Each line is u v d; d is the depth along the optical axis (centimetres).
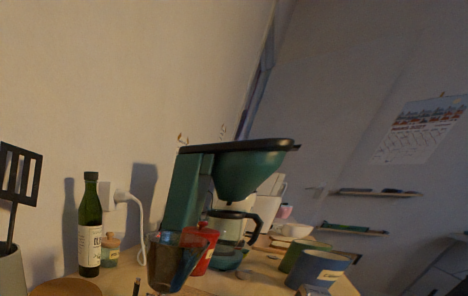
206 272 55.7
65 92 37.0
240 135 206.3
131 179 64.3
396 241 171.7
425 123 145.3
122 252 70.1
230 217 52.9
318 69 159.7
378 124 158.1
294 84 169.9
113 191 52.6
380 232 171.7
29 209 39.6
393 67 139.9
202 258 49.8
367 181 170.8
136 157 62.2
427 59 137.3
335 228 184.4
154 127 64.2
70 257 54.4
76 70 37.2
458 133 139.1
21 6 27.7
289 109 176.5
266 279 52.3
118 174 58.1
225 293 45.1
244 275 49.7
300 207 194.2
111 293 44.1
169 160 81.1
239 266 60.2
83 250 47.0
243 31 94.7
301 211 194.8
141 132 59.7
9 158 33.4
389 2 139.1
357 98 153.2
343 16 152.1
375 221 175.3
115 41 41.5
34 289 43.2
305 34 165.9
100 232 45.8
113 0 38.0
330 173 174.8
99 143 48.0
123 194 52.0
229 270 57.3
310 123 171.9
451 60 132.4
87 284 45.7
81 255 48.1
